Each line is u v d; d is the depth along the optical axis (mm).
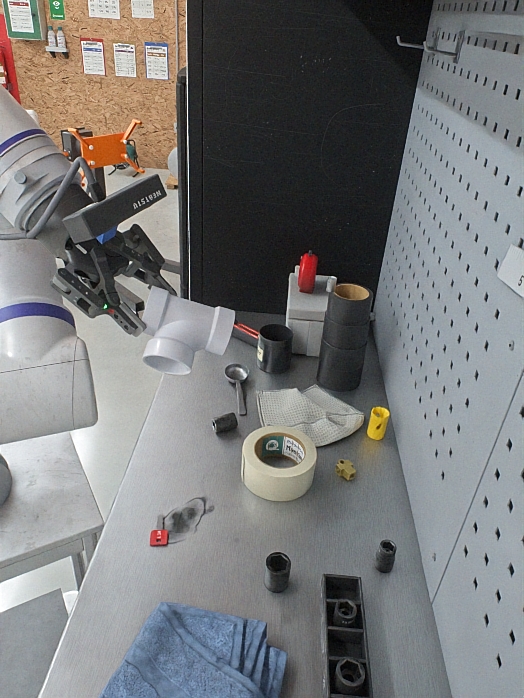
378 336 1153
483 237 597
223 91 1021
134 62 5333
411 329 878
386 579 688
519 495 462
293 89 1010
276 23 956
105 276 579
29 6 5014
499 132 577
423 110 925
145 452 856
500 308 535
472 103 673
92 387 878
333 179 1093
